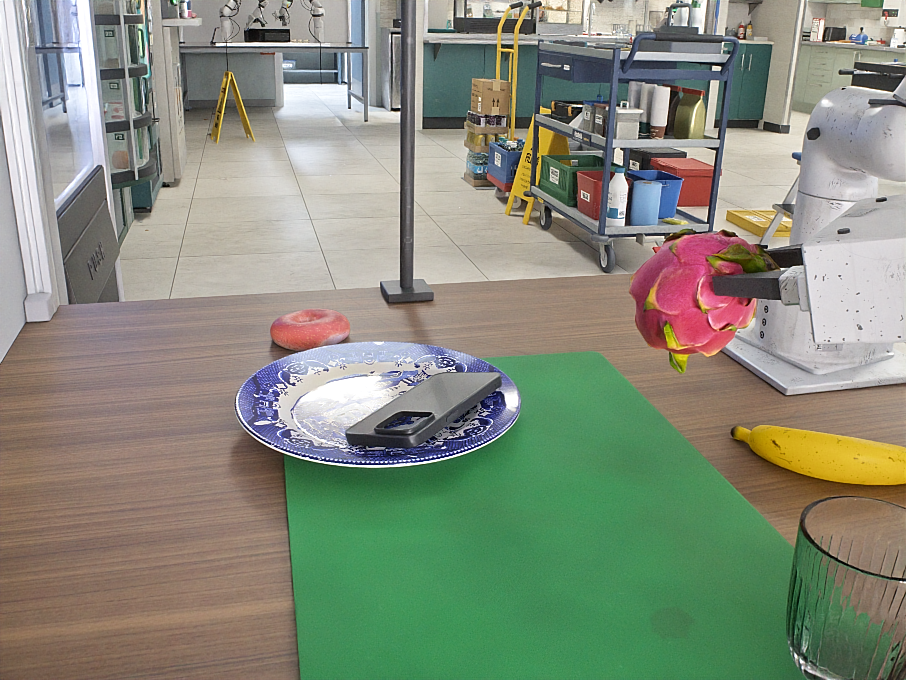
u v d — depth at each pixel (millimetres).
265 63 9725
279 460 694
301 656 477
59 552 567
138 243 4073
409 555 570
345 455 655
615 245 4234
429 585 540
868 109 768
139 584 539
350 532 594
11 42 895
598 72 3843
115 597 526
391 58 9487
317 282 3547
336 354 848
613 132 3491
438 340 956
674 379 868
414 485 655
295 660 479
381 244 4143
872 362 898
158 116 5105
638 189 3704
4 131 926
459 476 669
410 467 681
